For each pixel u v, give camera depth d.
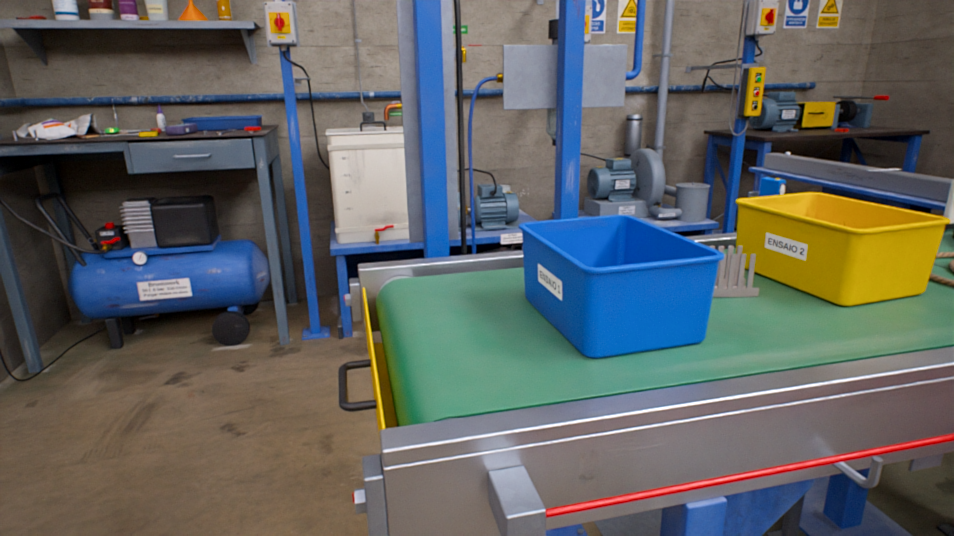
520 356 0.593
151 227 2.430
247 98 2.678
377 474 0.432
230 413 1.985
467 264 0.882
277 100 2.724
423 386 0.542
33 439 1.856
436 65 0.912
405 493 0.439
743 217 0.833
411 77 0.946
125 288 2.384
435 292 0.781
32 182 2.581
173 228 2.404
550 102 1.155
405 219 2.519
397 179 2.460
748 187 3.502
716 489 0.513
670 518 0.537
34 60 2.489
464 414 0.491
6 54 2.460
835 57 3.382
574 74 1.109
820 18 3.285
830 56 3.372
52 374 2.282
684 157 3.343
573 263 0.567
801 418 0.512
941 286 0.769
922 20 3.096
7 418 1.979
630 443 0.475
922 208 1.182
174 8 2.552
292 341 2.540
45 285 2.615
